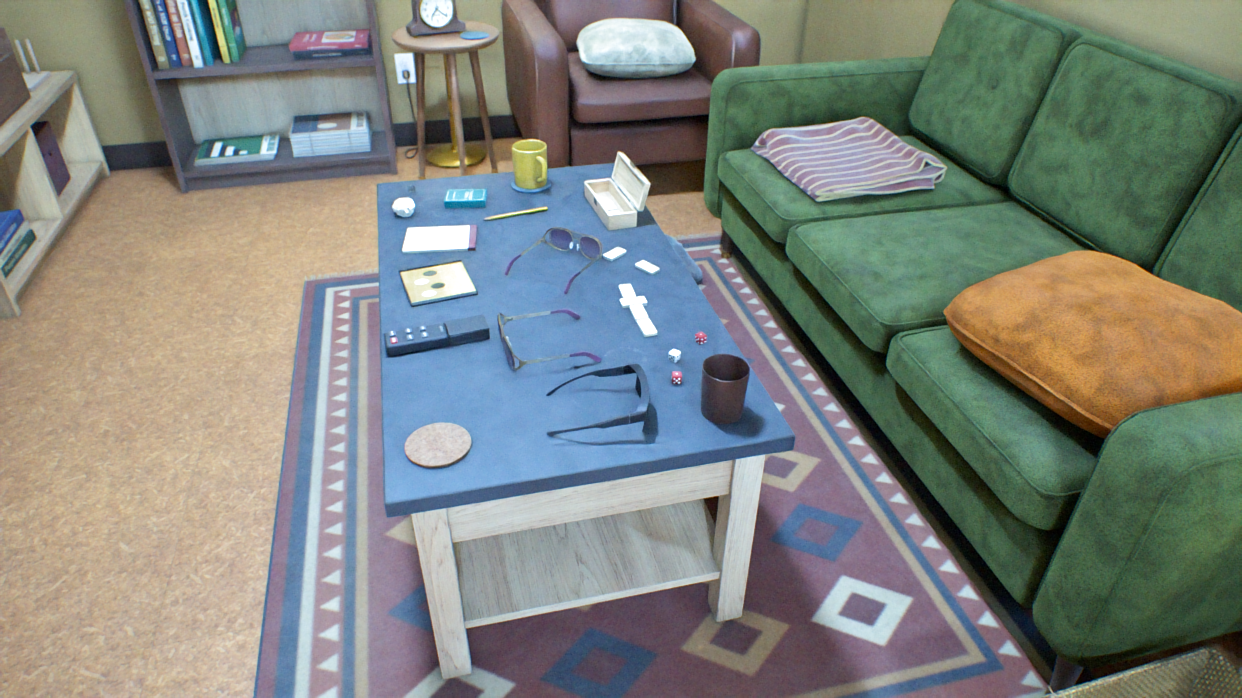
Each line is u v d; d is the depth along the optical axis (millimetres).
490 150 3135
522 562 1445
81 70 2989
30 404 2003
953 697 1377
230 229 2792
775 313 2373
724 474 1299
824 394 2061
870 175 2066
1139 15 1932
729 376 1277
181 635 1467
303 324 2301
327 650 1440
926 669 1421
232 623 1490
